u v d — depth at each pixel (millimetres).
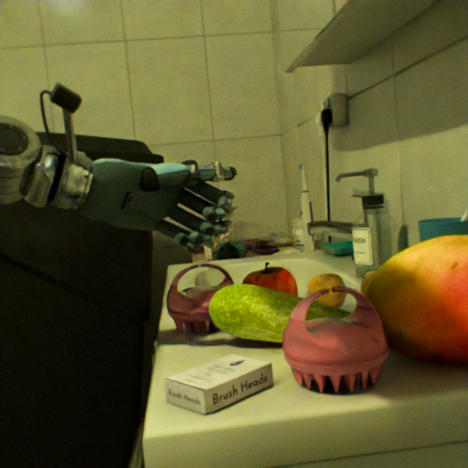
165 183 644
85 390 1528
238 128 2274
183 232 689
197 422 433
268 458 431
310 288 752
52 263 1429
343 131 1449
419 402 441
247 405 457
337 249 1235
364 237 931
